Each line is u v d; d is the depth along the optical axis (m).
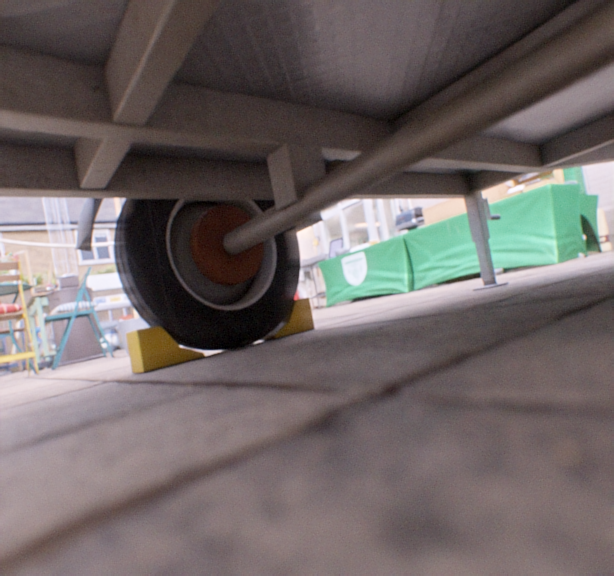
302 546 0.142
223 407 0.403
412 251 5.507
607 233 5.904
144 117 0.681
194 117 0.766
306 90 0.878
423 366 0.397
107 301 11.082
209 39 0.666
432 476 0.173
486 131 1.379
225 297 1.314
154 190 1.017
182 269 1.233
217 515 0.179
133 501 0.216
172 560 0.151
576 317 0.512
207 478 0.225
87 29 0.600
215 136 0.789
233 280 1.192
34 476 0.305
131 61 0.578
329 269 6.809
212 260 1.160
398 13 0.700
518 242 4.425
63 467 0.311
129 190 0.981
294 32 0.691
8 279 3.111
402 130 0.680
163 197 1.064
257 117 0.853
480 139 1.396
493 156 1.434
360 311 2.232
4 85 0.597
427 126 0.633
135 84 0.591
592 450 0.170
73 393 0.929
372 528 0.144
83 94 0.656
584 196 5.463
